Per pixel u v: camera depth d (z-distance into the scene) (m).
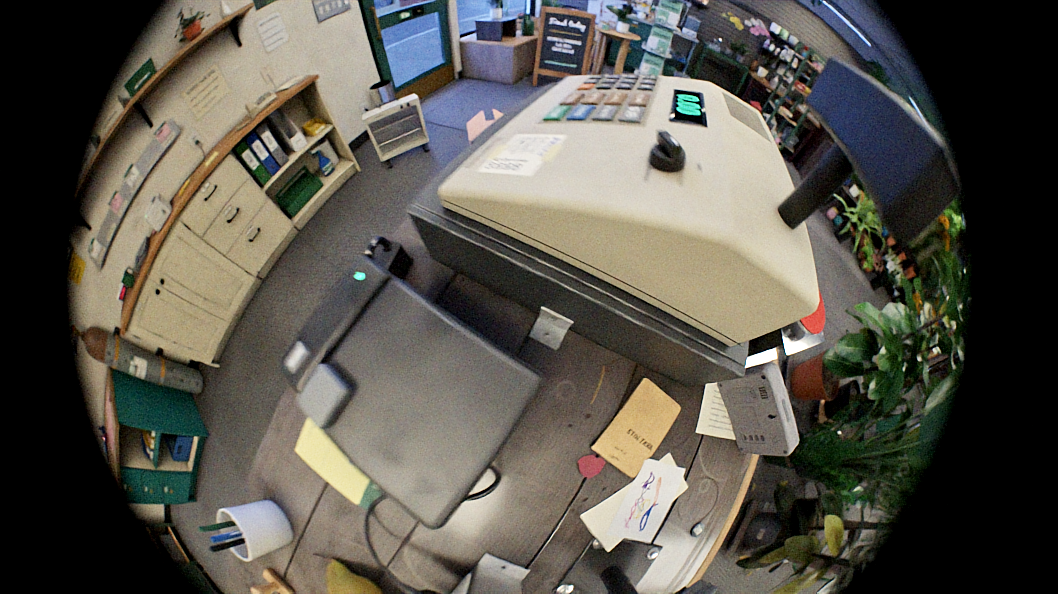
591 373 0.298
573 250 0.211
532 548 0.198
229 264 0.968
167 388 0.582
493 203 0.211
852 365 0.579
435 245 0.306
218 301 0.936
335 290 0.192
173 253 0.551
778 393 0.183
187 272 0.670
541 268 0.235
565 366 0.302
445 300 0.336
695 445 0.251
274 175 1.110
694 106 0.212
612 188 0.167
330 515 0.191
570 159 0.202
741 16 1.439
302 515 0.180
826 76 0.059
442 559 0.184
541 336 0.315
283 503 0.180
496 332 0.319
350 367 0.161
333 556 0.157
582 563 0.182
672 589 0.143
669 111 0.218
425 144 1.862
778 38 1.313
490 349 0.174
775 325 0.140
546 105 0.301
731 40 1.851
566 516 0.219
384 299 0.186
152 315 0.432
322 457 0.228
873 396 0.346
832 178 0.079
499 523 0.214
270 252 1.264
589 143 0.211
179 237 0.574
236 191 0.866
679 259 0.154
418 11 1.464
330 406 0.136
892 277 1.036
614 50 2.721
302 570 0.124
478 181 0.222
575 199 0.171
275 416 0.242
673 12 1.293
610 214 0.159
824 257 1.569
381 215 1.551
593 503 0.226
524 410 0.158
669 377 0.286
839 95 0.051
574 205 0.171
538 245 0.231
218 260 0.880
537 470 0.246
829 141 1.517
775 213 0.132
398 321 0.179
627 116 0.219
